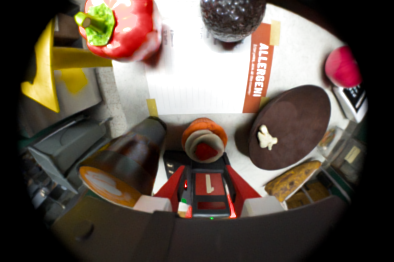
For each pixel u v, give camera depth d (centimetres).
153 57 13.9
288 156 18.6
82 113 121.9
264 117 17.8
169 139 21.4
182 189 6.8
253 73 14.4
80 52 32.3
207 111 17.9
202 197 15.0
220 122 19.0
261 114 13.1
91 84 87.0
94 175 7.3
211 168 18.7
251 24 7.3
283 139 19.9
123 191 8.2
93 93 91.2
